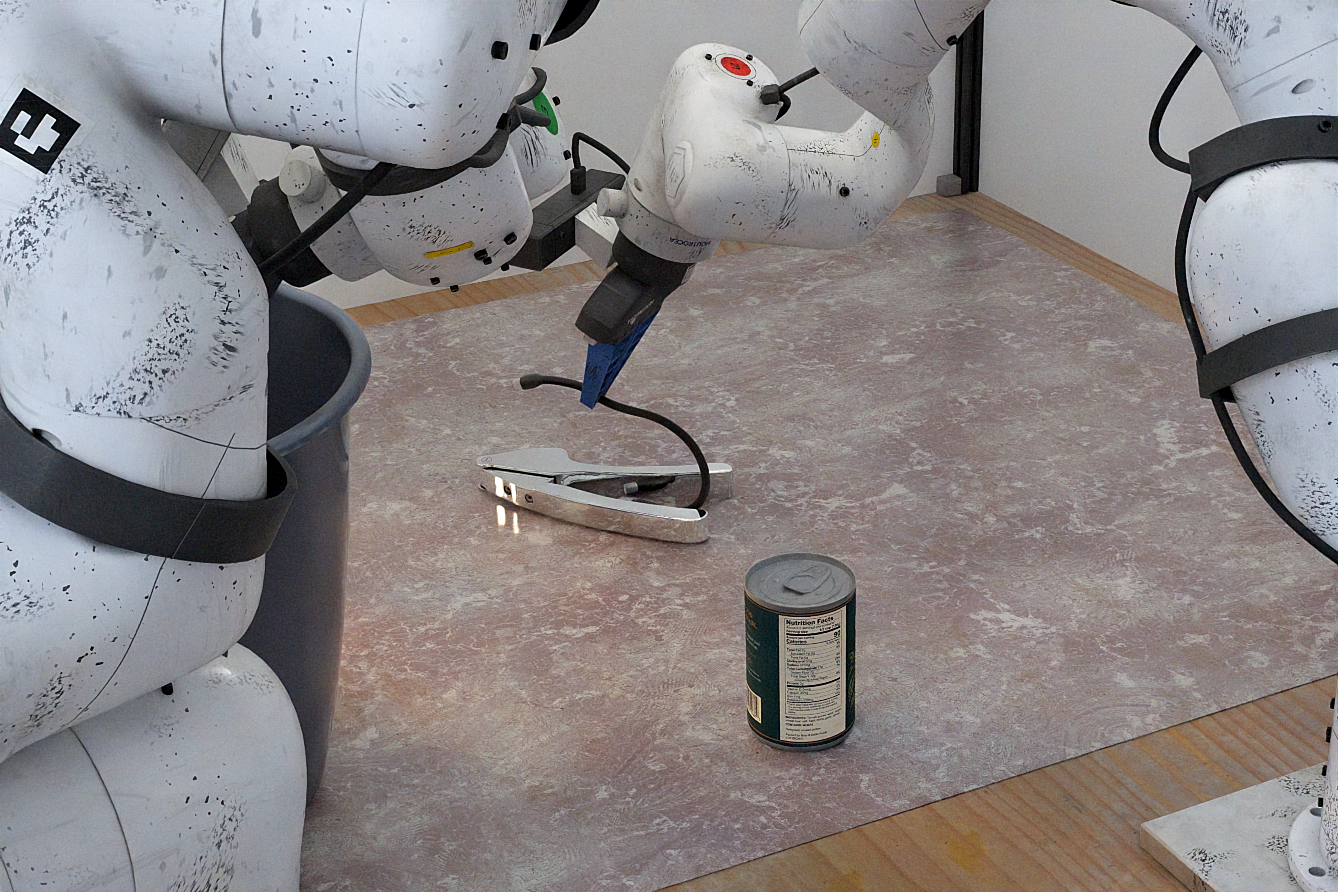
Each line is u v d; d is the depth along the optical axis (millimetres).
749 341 1873
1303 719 1321
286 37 637
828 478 1632
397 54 633
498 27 646
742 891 1187
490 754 1314
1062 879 1187
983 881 1188
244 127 668
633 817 1250
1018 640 1413
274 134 669
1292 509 1001
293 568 1138
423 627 1453
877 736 1317
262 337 685
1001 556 1515
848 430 1706
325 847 1234
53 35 634
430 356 1867
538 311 1951
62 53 635
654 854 1218
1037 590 1470
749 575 1301
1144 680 1364
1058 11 2011
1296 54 1002
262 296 684
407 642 1436
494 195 940
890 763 1291
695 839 1229
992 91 2143
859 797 1261
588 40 1976
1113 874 1190
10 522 675
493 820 1252
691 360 1841
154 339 649
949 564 1507
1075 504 1581
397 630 1451
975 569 1499
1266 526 1541
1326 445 966
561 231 1473
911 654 1401
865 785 1271
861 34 1197
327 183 1087
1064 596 1462
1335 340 940
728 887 1191
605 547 1546
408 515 1601
